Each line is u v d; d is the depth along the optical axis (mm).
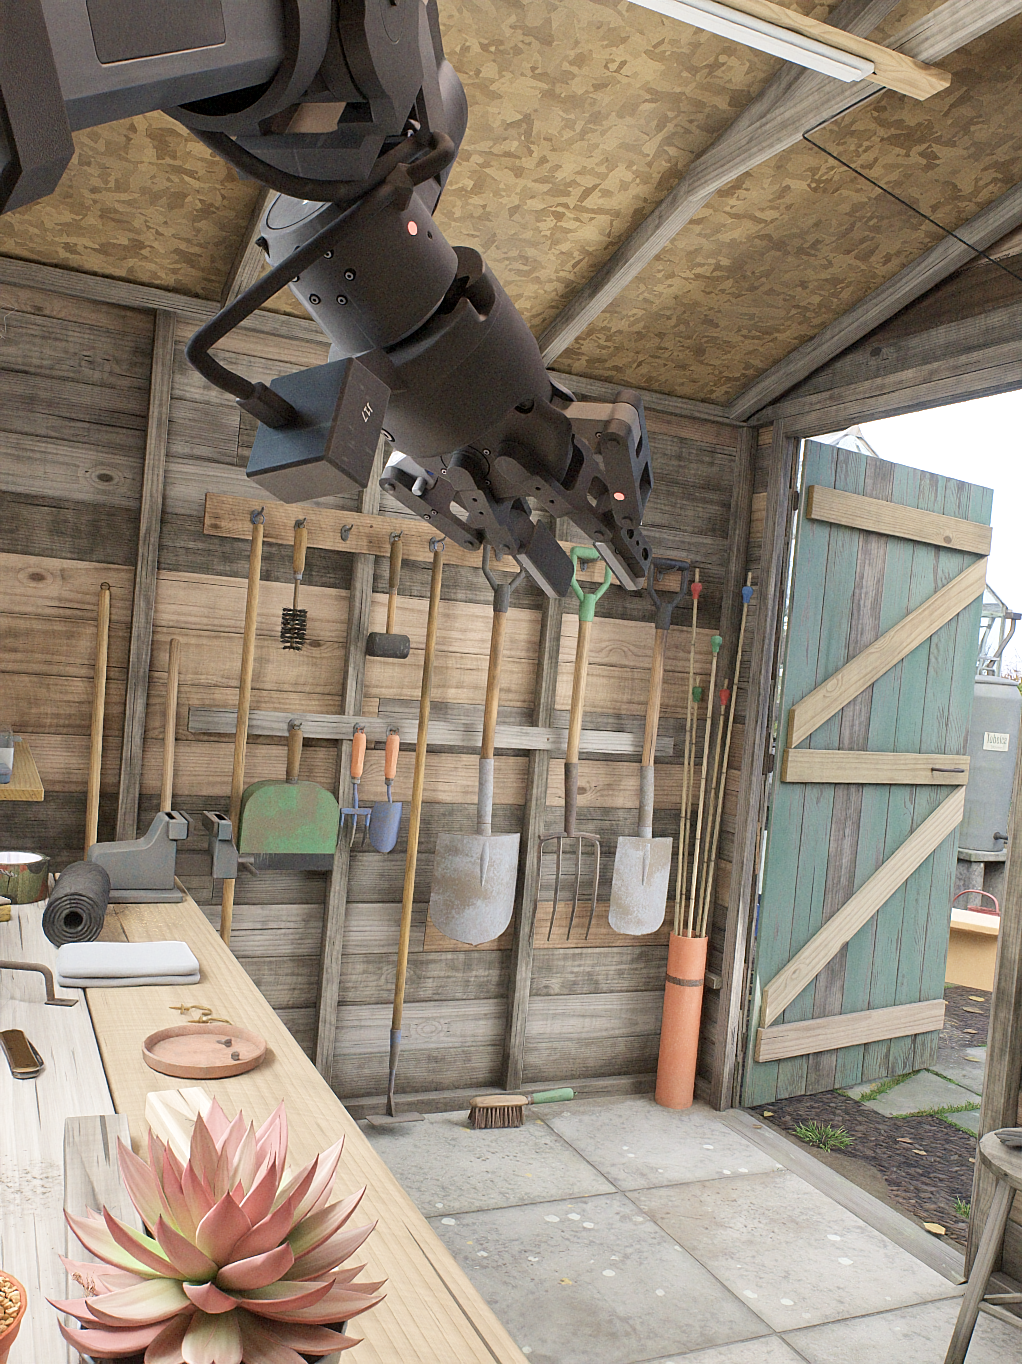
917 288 2730
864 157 2363
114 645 2763
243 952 2946
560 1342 2135
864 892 3539
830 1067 3545
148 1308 482
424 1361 653
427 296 425
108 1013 1190
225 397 2836
